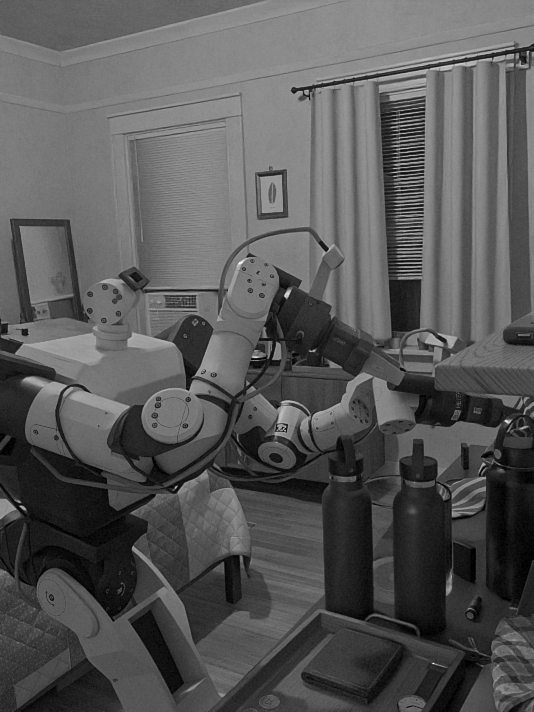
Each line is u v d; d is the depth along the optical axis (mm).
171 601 1238
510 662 725
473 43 3332
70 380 1015
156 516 2344
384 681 845
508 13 3237
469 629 972
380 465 3820
